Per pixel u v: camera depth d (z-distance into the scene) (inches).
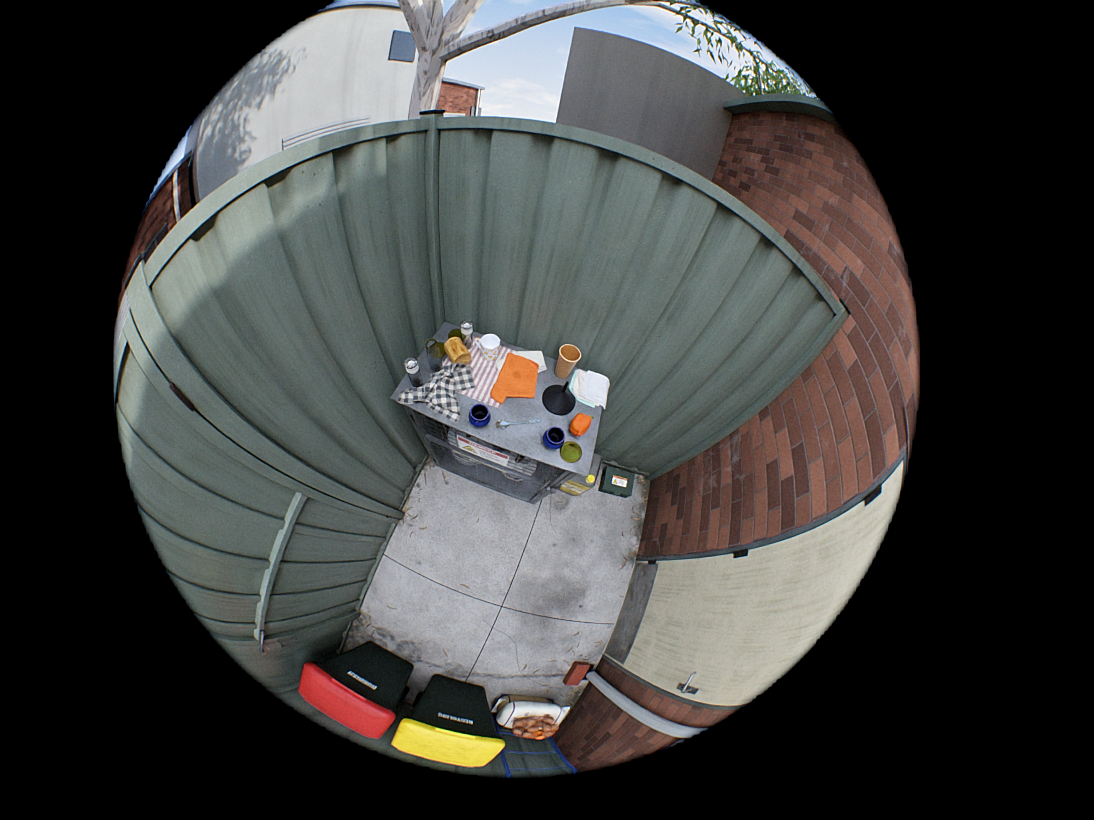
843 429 11.59
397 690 14.35
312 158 10.99
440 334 46.08
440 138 23.16
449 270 40.51
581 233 29.85
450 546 56.25
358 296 26.06
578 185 24.39
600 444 68.36
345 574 32.51
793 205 22.77
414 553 53.06
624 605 46.28
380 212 23.27
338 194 16.90
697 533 39.25
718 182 61.00
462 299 44.61
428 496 63.92
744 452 36.32
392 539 54.13
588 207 26.81
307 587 19.97
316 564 23.12
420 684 24.32
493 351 41.83
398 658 28.77
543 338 45.23
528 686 28.64
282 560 16.08
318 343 21.94
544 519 64.18
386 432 44.55
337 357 26.69
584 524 63.92
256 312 12.94
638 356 41.50
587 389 42.25
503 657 36.00
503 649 37.90
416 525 58.16
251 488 13.41
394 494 52.66
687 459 56.62
